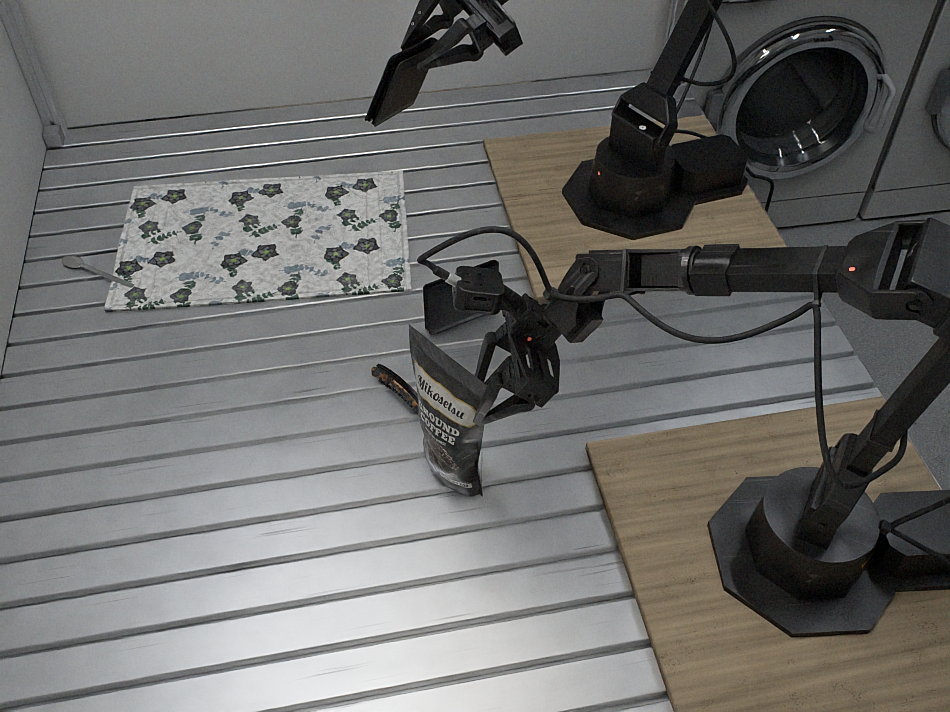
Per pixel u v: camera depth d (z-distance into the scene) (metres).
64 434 1.221
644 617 1.032
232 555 1.095
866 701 0.967
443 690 0.987
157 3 1.555
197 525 1.122
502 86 1.784
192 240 1.469
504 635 1.030
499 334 1.021
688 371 1.294
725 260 0.852
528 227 1.479
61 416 1.234
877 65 2.328
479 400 1.017
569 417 1.238
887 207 2.752
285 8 1.603
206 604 1.053
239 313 1.369
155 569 1.082
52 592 1.062
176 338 1.331
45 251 1.456
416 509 1.140
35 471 1.175
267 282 1.405
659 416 1.243
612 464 1.168
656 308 1.378
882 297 0.747
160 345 1.322
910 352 2.429
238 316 1.372
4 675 0.996
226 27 1.607
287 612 1.047
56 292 1.394
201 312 1.367
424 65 1.109
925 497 1.073
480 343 1.338
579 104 1.744
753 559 1.066
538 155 1.609
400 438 1.213
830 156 2.513
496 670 1.009
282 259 1.440
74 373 1.286
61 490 1.155
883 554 1.046
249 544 1.105
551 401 1.256
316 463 1.185
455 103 1.744
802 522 0.982
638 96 1.420
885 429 0.877
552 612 1.050
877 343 2.451
